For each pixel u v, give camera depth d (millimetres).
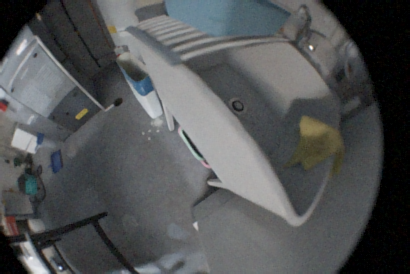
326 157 148
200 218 606
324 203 124
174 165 994
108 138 1050
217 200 711
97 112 1115
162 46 165
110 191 938
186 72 162
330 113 216
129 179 966
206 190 947
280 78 372
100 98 1163
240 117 505
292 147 345
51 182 925
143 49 245
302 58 220
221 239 320
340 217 57
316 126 194
